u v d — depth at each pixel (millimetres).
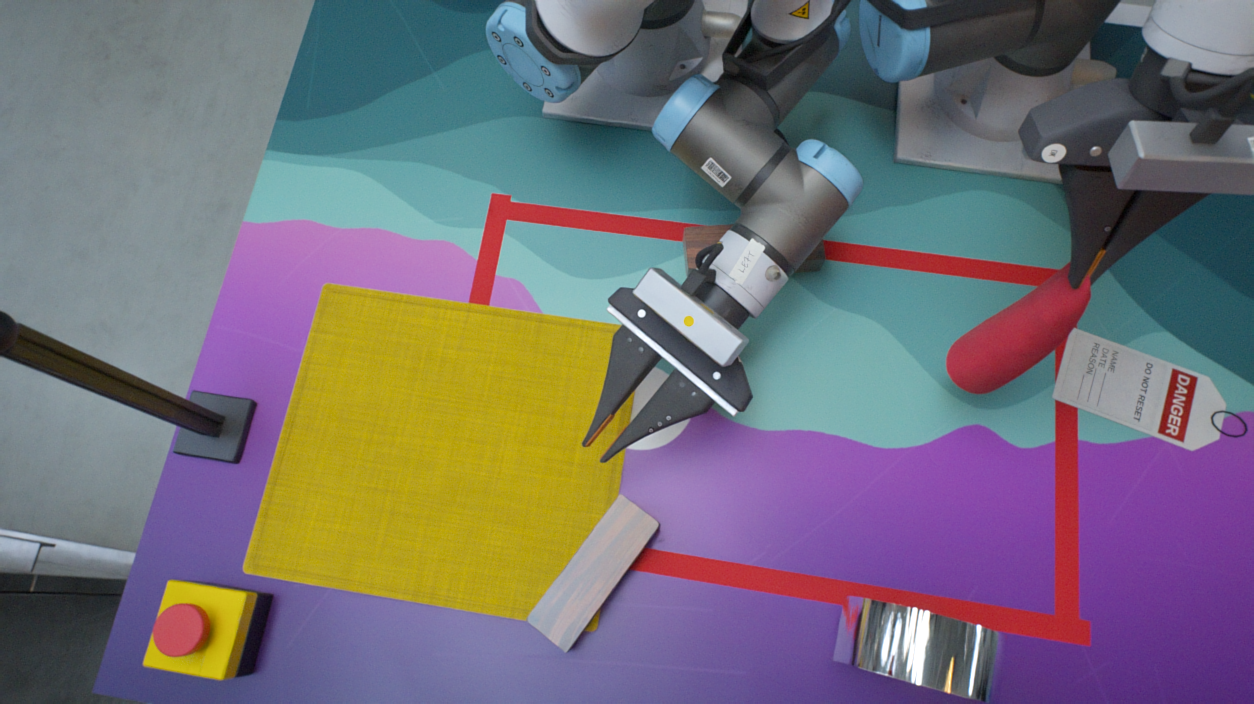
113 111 1744
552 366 770
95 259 1641
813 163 630
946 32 652
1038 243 803
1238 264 793
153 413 666
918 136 828
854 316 784
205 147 1714
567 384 765
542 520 728
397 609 711
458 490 737
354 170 840
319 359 776
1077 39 705
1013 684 685
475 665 697
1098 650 691
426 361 774
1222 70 394
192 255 1640
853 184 636
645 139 845
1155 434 744
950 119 833
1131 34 873
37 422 1543
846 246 805
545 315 785
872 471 740
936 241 806
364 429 755
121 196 1683
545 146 845
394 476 742
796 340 778
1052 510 727
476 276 802
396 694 691
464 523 728
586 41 627
